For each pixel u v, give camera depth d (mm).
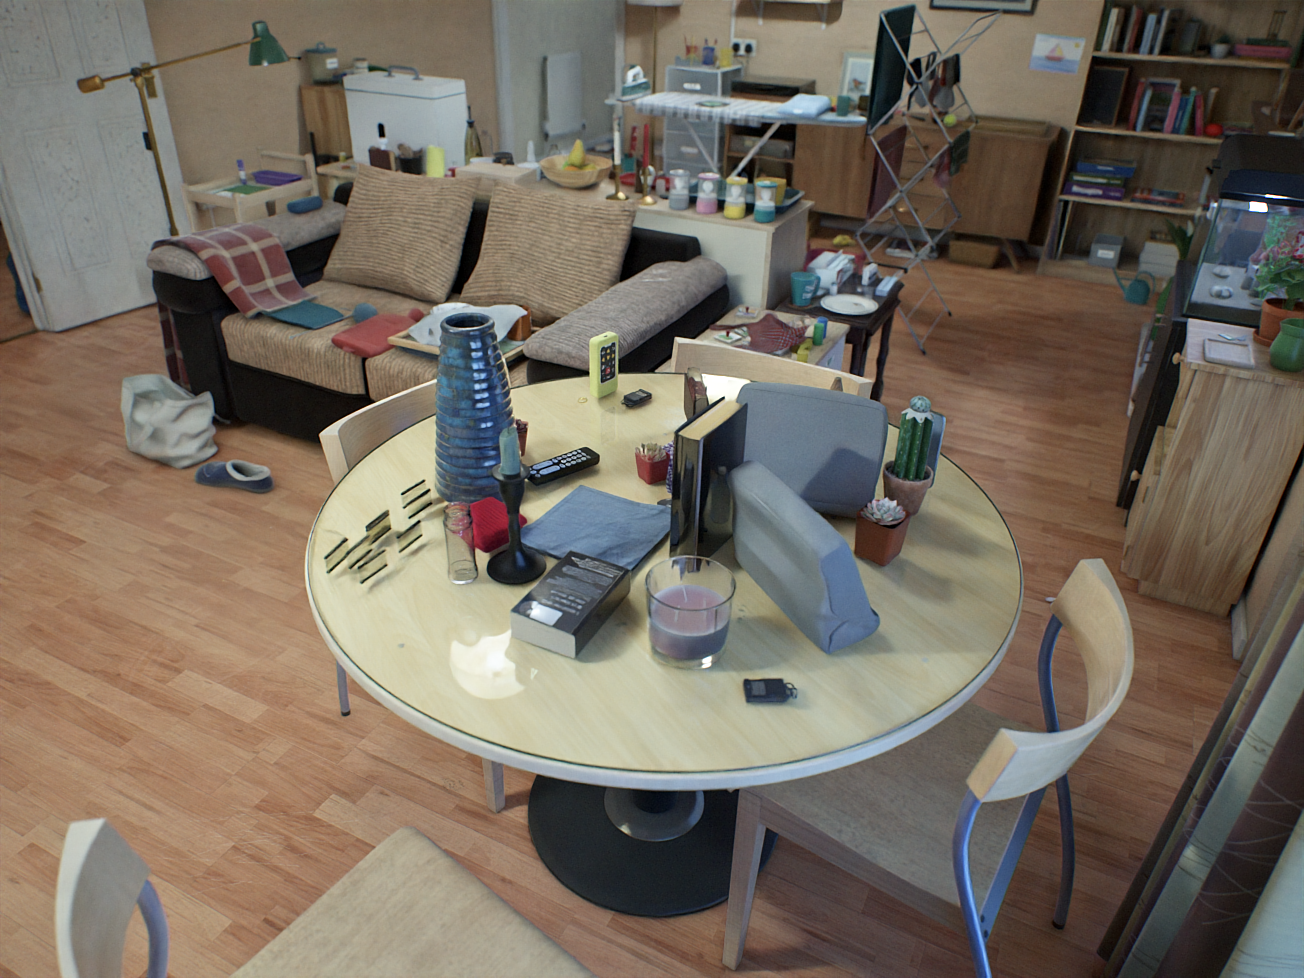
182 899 1836
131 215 4418
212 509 3047
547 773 1179
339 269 3558
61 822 1986
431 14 6008
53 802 2030
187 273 3174
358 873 1352
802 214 3456
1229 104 4851
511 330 3010
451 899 1313
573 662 1333
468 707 1253
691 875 1887
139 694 2317
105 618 2565
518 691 1281
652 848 1940
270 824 1992
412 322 3194
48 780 2082
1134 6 4615
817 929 1808
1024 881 1909
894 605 1461
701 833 1975
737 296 3371
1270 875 1255
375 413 1980
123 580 2713
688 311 3059
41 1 3858
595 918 1819
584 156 3593
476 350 1553
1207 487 2532
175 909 1818
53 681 2350
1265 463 2440
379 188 3525
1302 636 1166
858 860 1427
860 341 3253
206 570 2762
